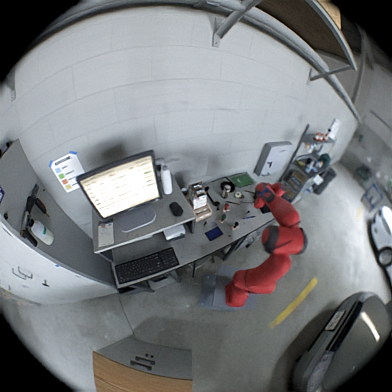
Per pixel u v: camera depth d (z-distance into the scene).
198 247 0.956
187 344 1.027
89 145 0.603
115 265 0.771
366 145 3.128
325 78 0.894
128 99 0.553
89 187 0.474
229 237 1.026
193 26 0.352
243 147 1.253
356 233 2.154
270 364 0.770
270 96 0.917
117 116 0.589
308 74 0.813
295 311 1.278
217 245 0.977
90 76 0.347
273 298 1.440
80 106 0.426
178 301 1.386
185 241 0.976
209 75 0.638
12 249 0.194
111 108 0.538
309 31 0.299
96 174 0.463
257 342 1.041
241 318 1.279
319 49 0.502
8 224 0.167
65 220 0.736
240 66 0.642
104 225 0.719
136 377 0.315
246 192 1.346
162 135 0.819
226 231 1.057
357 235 2.114
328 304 1.242
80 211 0.851
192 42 0.437
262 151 1.437
